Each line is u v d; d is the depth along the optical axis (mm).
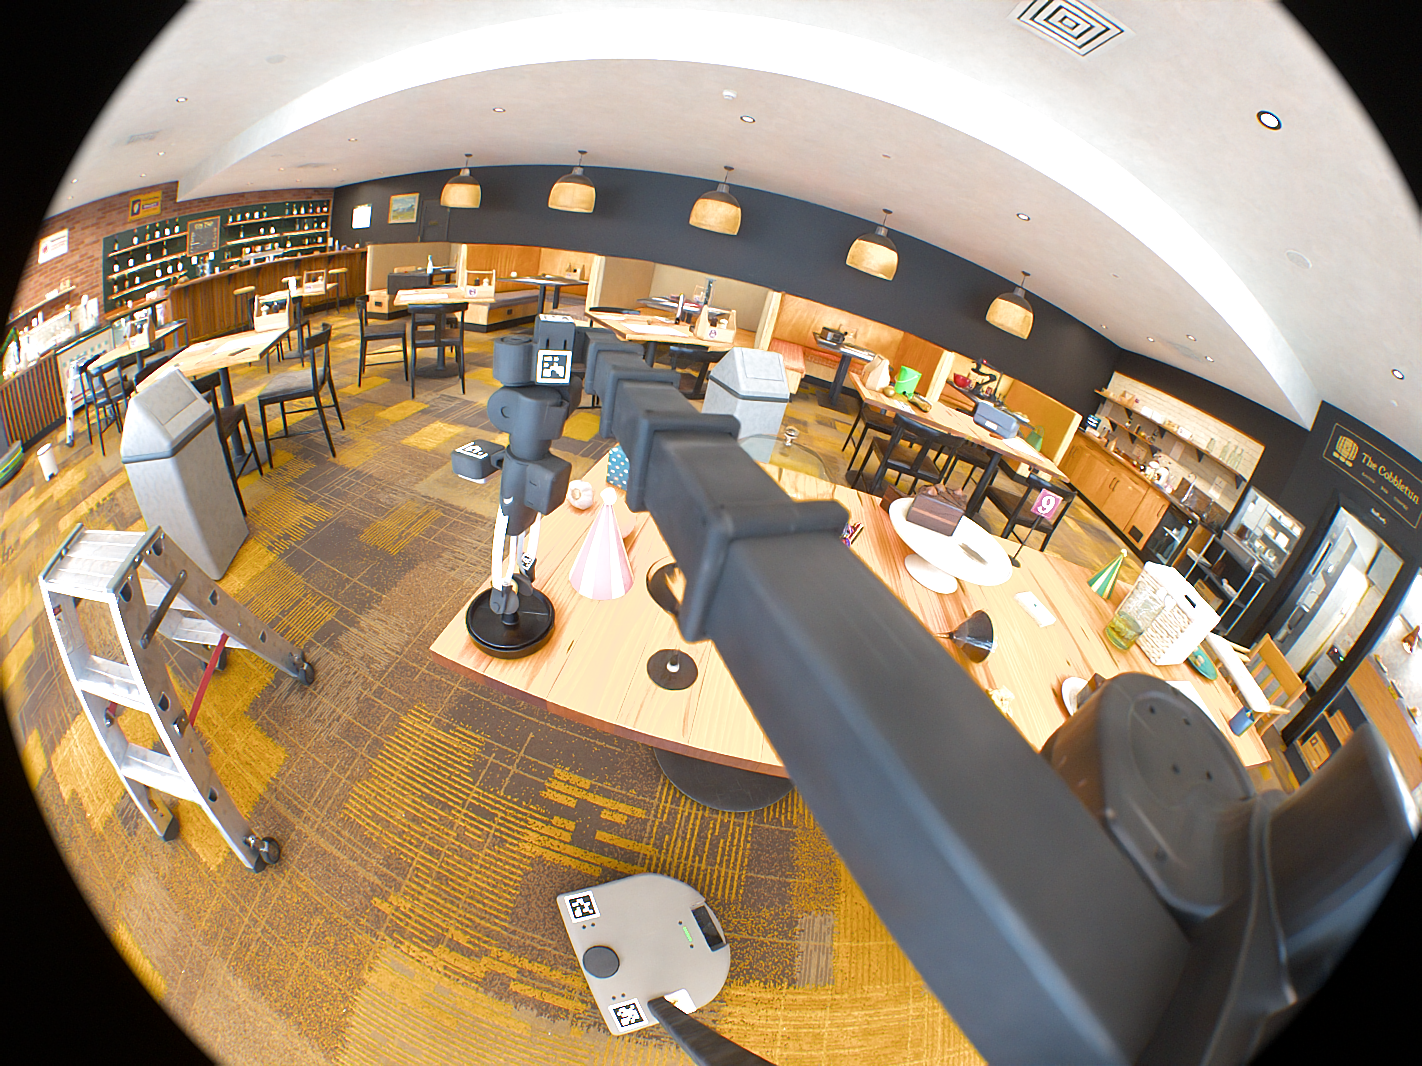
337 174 3887
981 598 921
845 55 1507
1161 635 830
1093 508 5024
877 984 644
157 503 647
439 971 457
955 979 54
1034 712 634
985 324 5534
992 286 5214
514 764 992
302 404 2232
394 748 880
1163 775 82
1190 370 3523
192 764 310
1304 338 1187
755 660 127
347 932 416
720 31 1494
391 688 1024
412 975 416
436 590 1404
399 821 724
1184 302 2010
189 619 574
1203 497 3329
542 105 2452
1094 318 4452
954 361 5827
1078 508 4821
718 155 3719
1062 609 972
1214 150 676
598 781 1031
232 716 648
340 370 2889
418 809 775
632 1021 440
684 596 155
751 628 128
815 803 103
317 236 5209
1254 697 747
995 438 2765
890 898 76
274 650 754
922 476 2522
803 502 154
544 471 397
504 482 398
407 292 2779
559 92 2177
